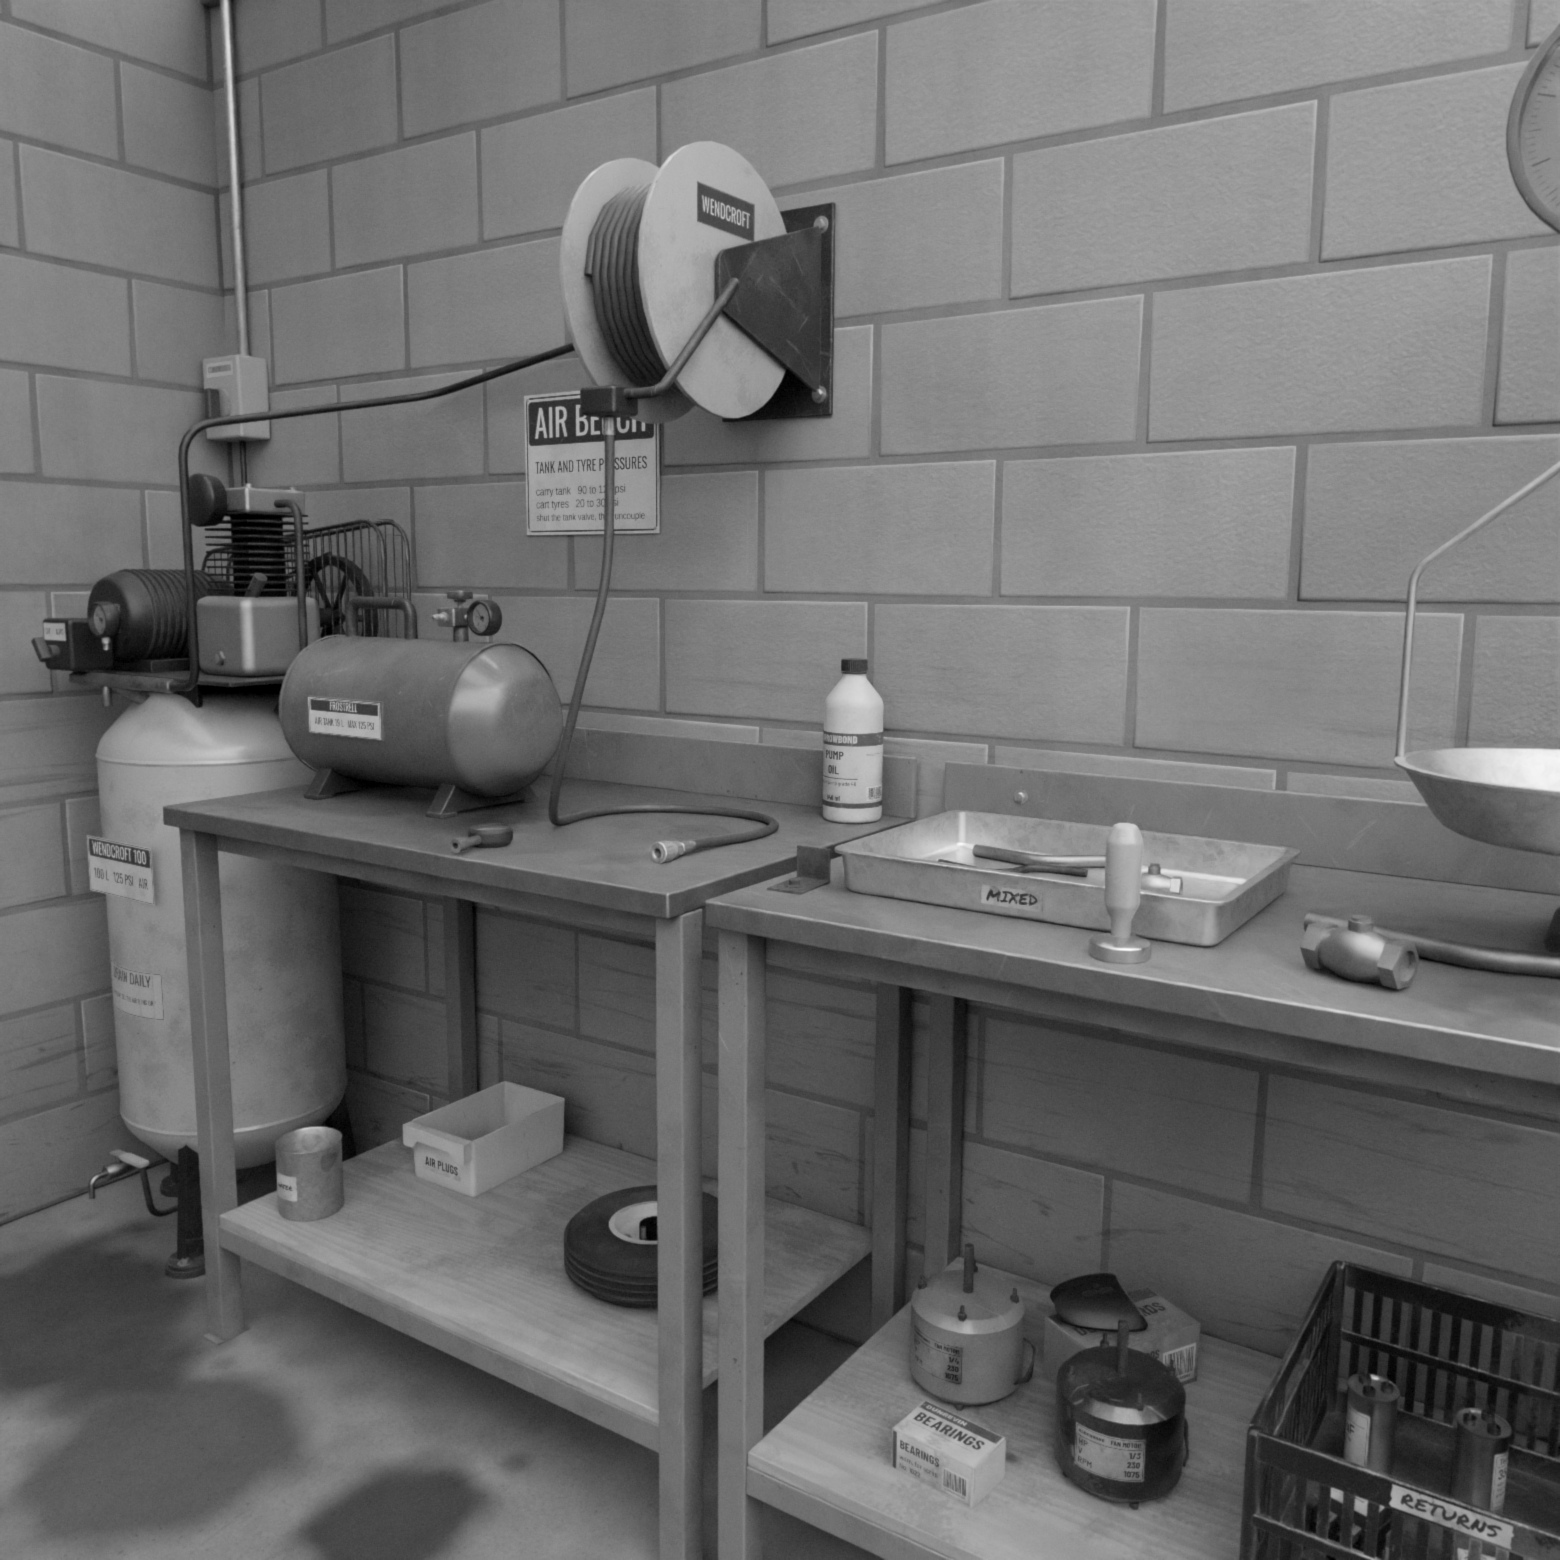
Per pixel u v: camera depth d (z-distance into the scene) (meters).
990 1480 1.489
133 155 2.570
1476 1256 1.623
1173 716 1.753
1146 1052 1.828
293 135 2.572
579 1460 1.874
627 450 2.204
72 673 2.361
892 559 1.957
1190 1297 1.835
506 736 1.904
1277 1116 1.738
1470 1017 1.084
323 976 2.463
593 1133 2.437
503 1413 1.978
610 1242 1.877
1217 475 1.686
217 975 2.086
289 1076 2.408
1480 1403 1.641
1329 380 1.601
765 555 2.080
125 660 2.396
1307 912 1.424
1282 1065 1.728
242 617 2.263
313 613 2.369
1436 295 1.528
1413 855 1.587
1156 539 1.739
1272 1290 1.770
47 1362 2.097
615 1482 1.829
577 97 2.181
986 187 1.811
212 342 2.739
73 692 2.565
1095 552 1.786
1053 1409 1.643
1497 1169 1.599
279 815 1.952
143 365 2.622
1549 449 1.483
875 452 1.954
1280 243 1.613
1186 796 1.730
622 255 1.710
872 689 1.912
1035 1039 1.919
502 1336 1.792
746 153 2.014
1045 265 1.778
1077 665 1.818
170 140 2.629
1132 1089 1.845
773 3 1.958
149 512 2.659
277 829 1.872
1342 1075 1.688
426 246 2.410
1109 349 1.744
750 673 2.122
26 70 2.396
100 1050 2.672
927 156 1.853
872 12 1.873
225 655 2.298
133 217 2.581
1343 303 1.582
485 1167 2.201
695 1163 1.577
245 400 2.658
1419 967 1.224
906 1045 2.009
